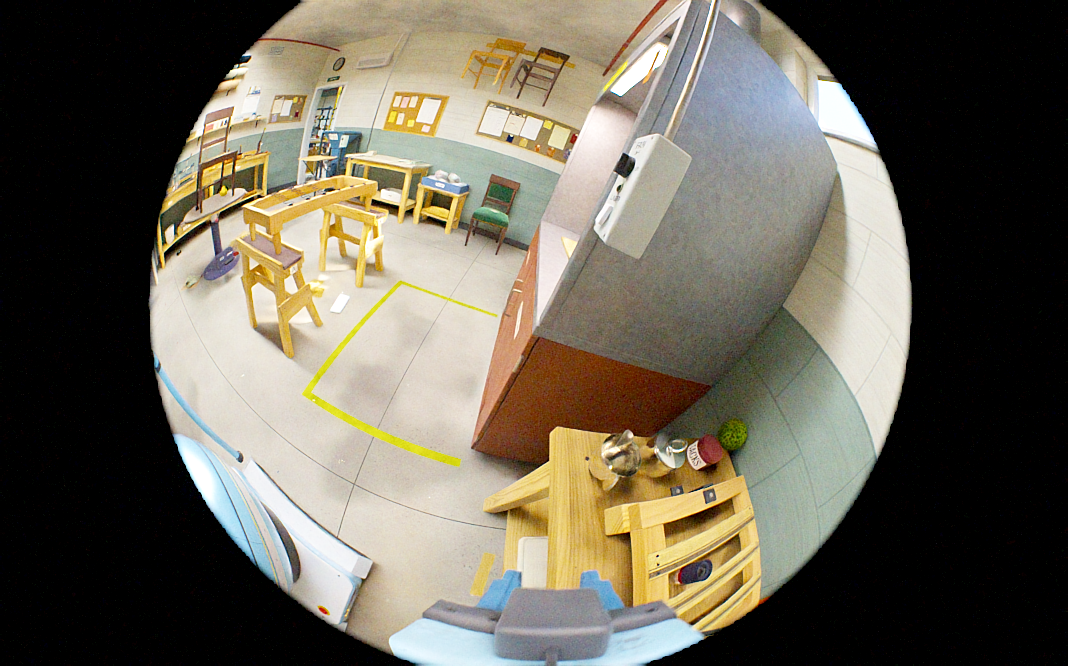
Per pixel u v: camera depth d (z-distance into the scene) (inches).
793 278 14.88
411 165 89.19
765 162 9.88
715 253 14.99
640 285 17.09
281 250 27.15
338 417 30.88
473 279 88.39
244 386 20.14
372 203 116.67
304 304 35.14
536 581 14.32
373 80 72.62
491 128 97.07
